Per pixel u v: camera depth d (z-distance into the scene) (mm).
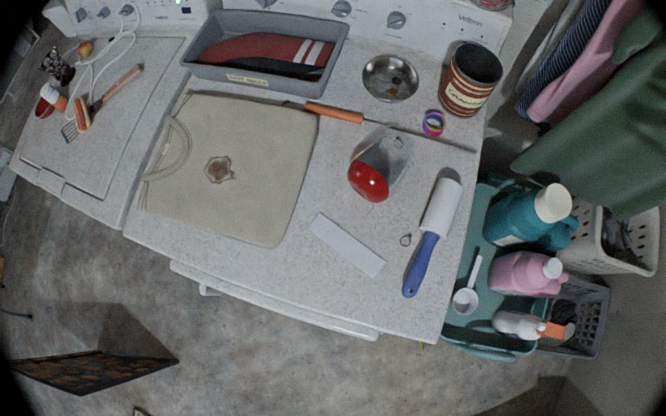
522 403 1324
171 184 603
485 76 613
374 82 680
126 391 1336
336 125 661
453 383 1369
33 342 1360
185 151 621
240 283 591
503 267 740
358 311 579
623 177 518
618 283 1193
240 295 669
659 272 906
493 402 1335
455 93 595
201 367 1389
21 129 1748
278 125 622
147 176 609
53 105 650
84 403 1292
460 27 597
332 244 604
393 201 624
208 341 1420
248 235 572
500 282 737
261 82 645
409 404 1350
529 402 1322
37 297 1438
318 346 1421
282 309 662
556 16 573
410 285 553
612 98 360
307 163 609
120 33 740
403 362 1400
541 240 683
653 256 936
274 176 604
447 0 553
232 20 681
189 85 692
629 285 1101
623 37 260
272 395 1364
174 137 632
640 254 1028
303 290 588
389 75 684
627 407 785
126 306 1450
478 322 798
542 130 747
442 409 1338
